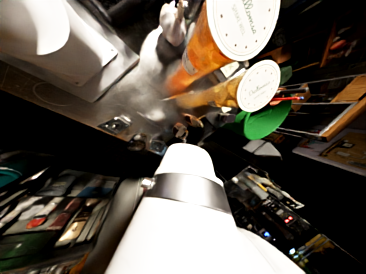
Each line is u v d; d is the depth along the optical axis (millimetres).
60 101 168
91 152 1054
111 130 177
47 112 768
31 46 88
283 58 1063
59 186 798
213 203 50
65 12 86
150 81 203
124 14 135
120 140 1107
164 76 208
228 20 76
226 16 74
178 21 143
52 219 799
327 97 1772
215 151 1275
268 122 905
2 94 642
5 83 138
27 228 661
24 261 451
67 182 871
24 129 770
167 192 54
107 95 188
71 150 940
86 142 980
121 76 179
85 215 829
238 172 898
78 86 158
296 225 1494
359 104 813
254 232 1588
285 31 1190
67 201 754
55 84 150
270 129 862
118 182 1121
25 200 631
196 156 97
